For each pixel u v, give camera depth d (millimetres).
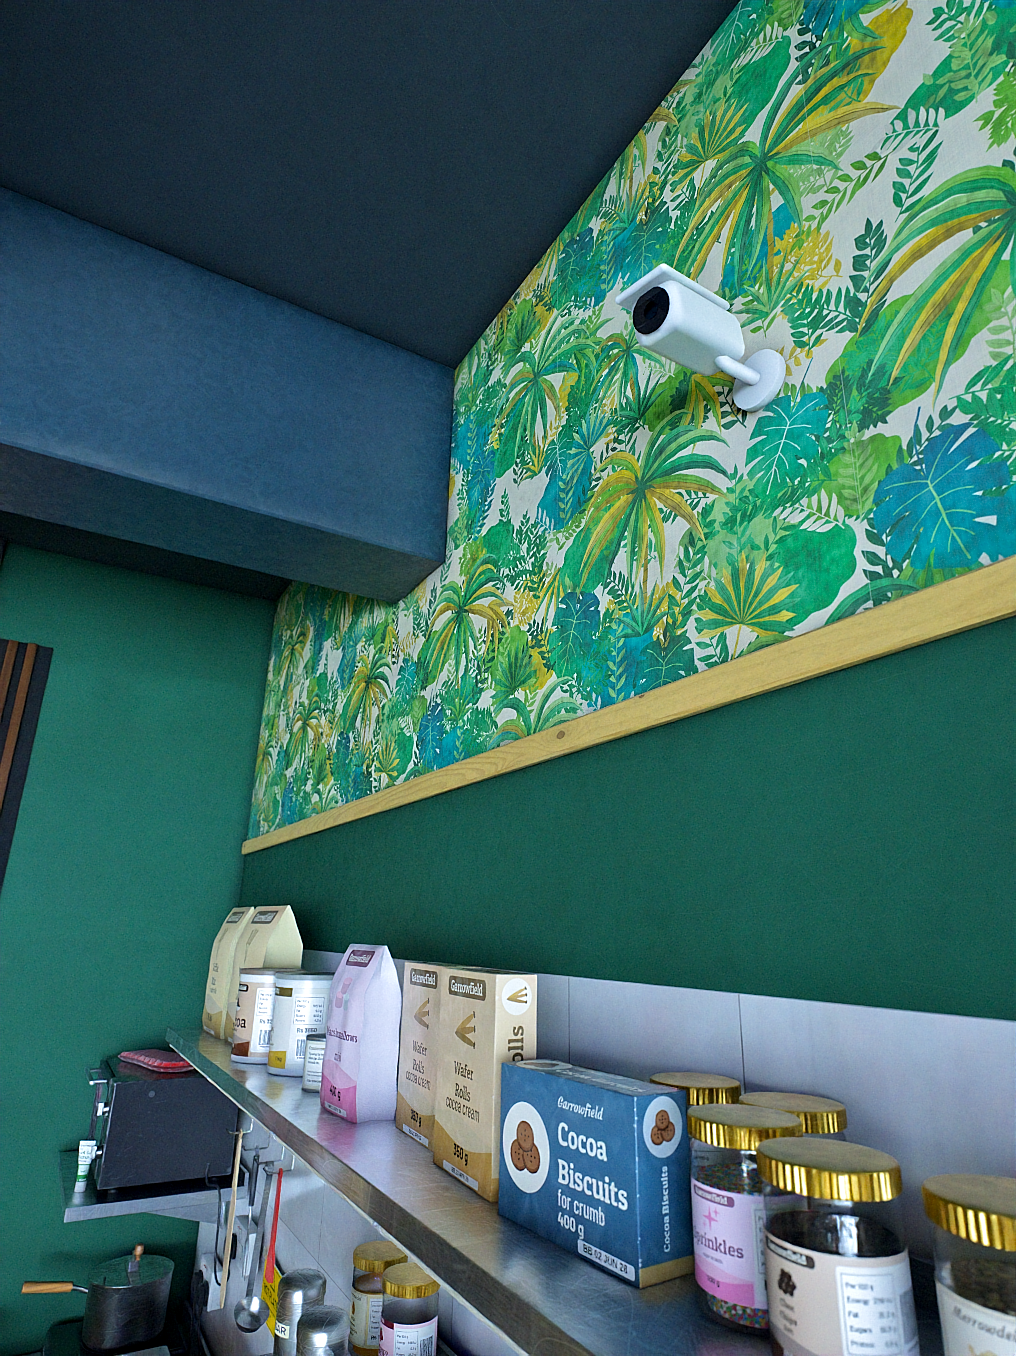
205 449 1455
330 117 1262
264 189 1388
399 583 1766
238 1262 1916
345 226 1457
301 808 2296
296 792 2374
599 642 1114
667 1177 623
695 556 966
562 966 1055
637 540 1077
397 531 1619
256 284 1594
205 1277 2139
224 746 2895
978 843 613
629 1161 616
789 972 743
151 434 1411
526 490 1396
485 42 1150
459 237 1474
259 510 1480
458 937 1323
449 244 1489
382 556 1641
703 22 1118
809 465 832
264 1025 1526
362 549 1614
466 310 1646
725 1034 796
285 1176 1860
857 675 735
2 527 2606
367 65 1185
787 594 827
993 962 588
